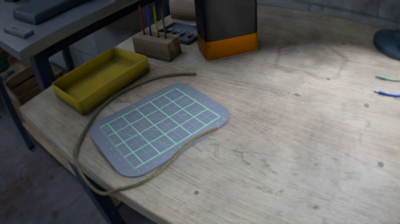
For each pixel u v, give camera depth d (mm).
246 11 518
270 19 696
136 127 399
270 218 250
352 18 656
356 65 473
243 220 254
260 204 269
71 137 392
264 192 282
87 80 526
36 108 462
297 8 746
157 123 403
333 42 560
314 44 561
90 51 1487
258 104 420
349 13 656
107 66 566
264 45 580
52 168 1295
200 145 361
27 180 1202
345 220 222
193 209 275
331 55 515
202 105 429
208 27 514
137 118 417
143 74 524
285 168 307
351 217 223
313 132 351
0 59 1928
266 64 516
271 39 601
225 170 320
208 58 545
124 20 1201
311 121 370
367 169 272
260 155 333
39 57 604
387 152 284
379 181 251
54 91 478
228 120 398
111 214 636
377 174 261
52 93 502
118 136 385
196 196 291
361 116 356
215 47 535
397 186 239
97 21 740
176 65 547
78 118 431
